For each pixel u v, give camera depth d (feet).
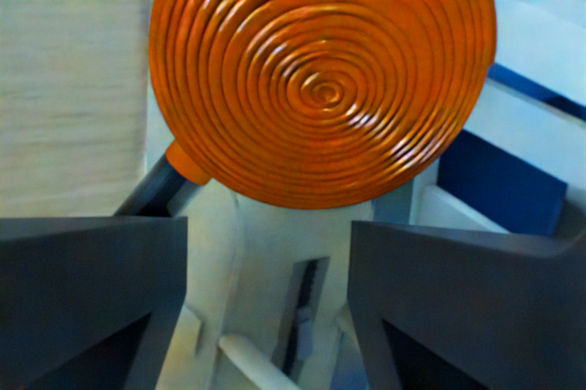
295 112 0.254
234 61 0.244
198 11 0.236
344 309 1.348
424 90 0.255
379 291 0.280
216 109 0.249
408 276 0.244
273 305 1.238
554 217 3.065
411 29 0.247
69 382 0.246
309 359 1.364
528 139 1.460
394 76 0.253
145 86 0.632
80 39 0.583
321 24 0.243
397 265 0.257
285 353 1.309
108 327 0.226
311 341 1.293
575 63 1.249
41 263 0.174
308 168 0.261
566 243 0.203
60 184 0.635
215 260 1.207
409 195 1.724
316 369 1.389
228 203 1.177
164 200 0.295
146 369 0.272
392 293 0.262
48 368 0.181
